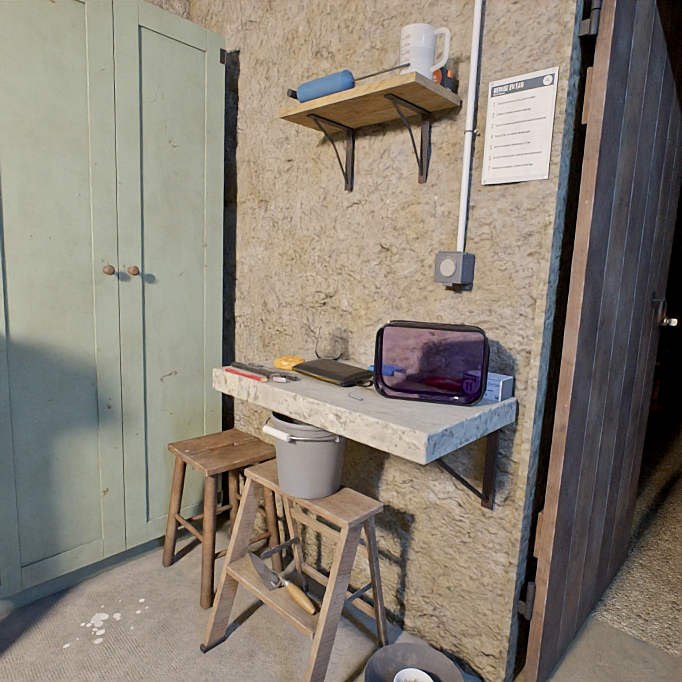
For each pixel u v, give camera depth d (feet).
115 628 4.701
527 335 3.714
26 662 4.257
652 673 4.440
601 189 3.547
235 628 4.777
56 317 4.688
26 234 4.410
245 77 5.829
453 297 4.131
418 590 4.683
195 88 5.413
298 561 5.147
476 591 4.226
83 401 4.980
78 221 4.717
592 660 4.563
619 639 4.846
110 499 5.302
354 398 3.571
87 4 4.495
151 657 4.377
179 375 5.755
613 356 4.403
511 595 3.988
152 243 5.296
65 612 4.880
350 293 4.957
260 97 5.669
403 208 4.407
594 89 3.389
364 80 4.627
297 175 5.398
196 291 5.772
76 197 4.675
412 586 4.721
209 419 6.118
